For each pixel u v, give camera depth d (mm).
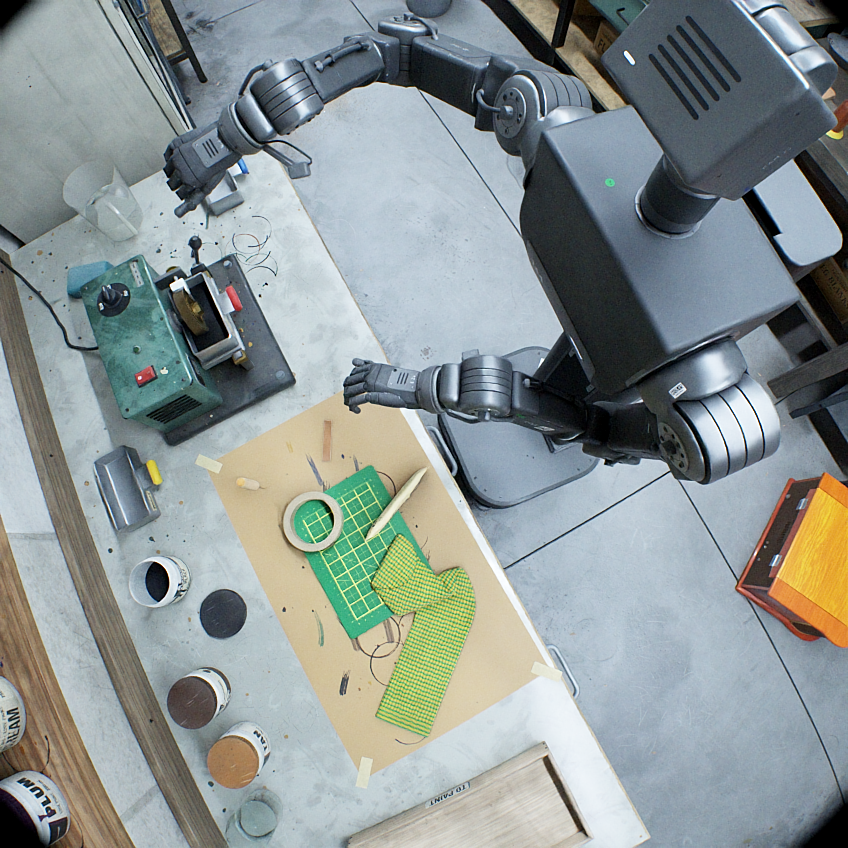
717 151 281
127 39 812
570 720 784
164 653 813
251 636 820
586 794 755
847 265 1442
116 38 796
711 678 1568
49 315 961
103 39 784
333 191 2006
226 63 2189
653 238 460
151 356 761
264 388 888
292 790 762
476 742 778
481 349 1842
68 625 719
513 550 1676
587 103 555
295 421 903
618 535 1683
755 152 287
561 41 1909
